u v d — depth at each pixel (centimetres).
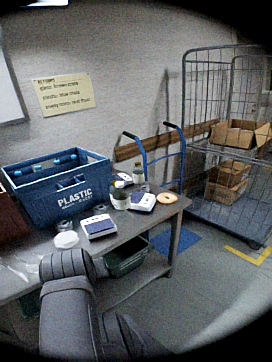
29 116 92.0
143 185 100.1
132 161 143.8
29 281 59.1
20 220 74.8
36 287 58.8
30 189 71.1
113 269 101.2
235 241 156.4
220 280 126.3
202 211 175.2
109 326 29.6
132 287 112.2
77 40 86.5
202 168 206.6
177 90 136.9
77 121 106.7
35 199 74.2
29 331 91.0
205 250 153.0
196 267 139.6
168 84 129.9
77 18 80.8
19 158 98.4
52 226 83.7
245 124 147.1
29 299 103.9
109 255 133.3
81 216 87.9
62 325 16.8
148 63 113.8
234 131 124.9
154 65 116.7
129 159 141.2
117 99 114.0
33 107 91.1
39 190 73.3
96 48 93.2
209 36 130.2
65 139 107.6
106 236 74.0
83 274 25.6
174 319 106.5
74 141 111.1
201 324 100.4
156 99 130.1
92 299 22.6
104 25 89.1
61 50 85.2
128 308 117.5
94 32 88.5
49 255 28.5
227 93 174.0
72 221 85.3
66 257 27.4
